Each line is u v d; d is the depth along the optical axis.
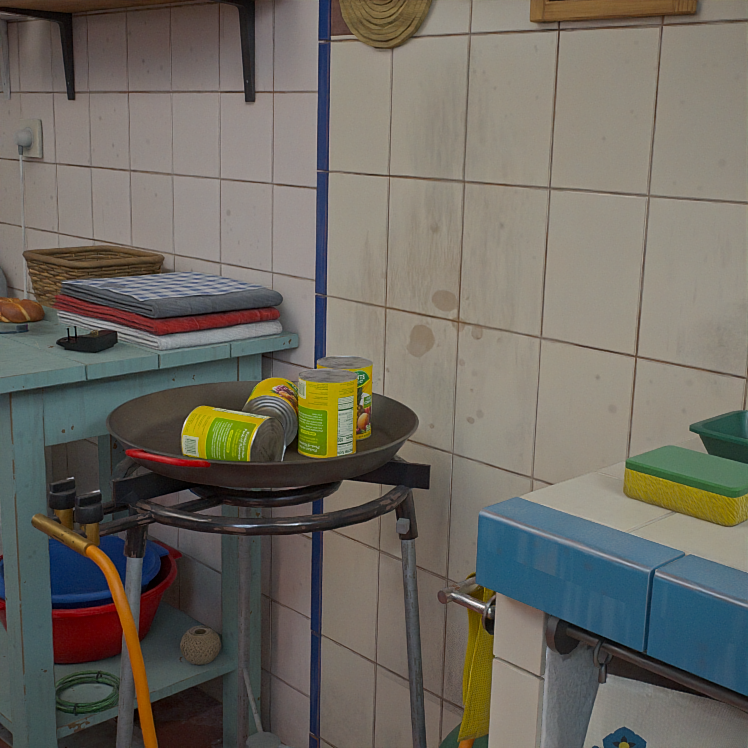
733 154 1.277
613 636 0.746
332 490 1.419
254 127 1.911
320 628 1.961
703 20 1.282
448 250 1.620
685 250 1.339
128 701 1.367
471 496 1.653
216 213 2.024
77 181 2.375
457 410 1.650
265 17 1.850
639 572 0.723
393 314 1.723
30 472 1.640
